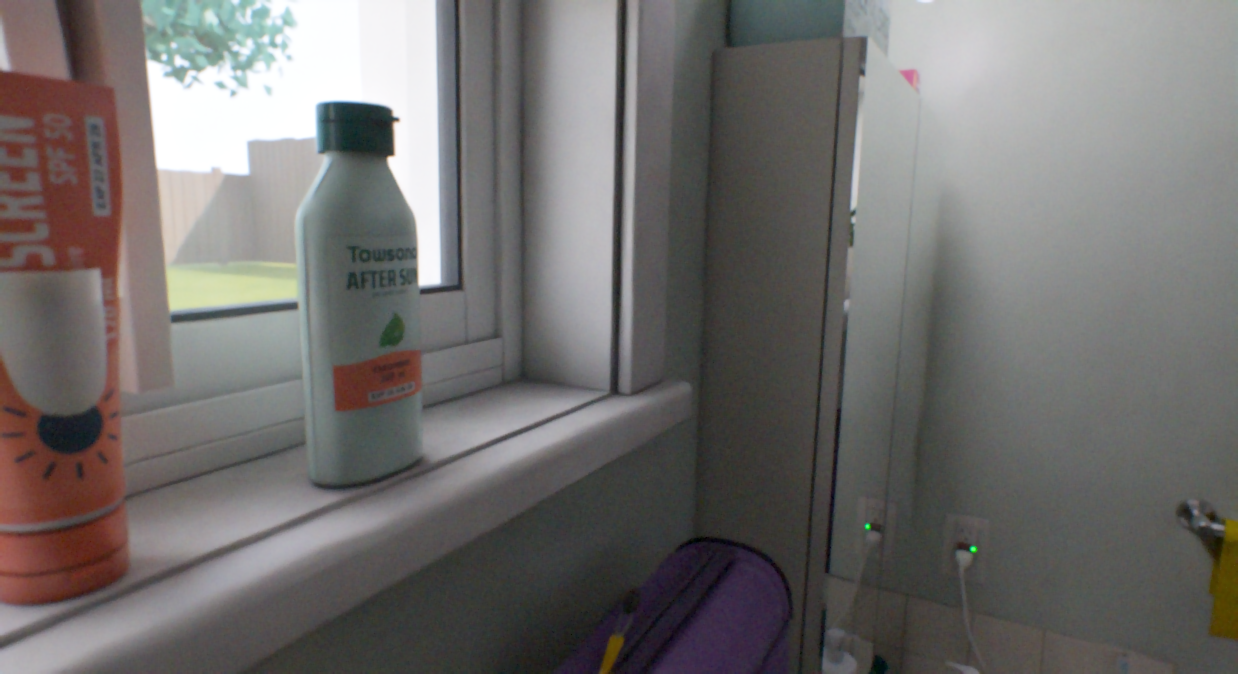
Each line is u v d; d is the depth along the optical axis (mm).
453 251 486
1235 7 1010
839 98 568
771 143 591
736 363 631
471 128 478
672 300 583
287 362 374
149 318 292
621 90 481
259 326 358
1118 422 1134
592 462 435
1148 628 1153
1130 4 1062
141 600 232
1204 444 1087
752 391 627
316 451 317
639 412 485
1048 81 1120
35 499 218
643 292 509
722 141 611
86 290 223
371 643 333
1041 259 1155
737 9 616
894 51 1220
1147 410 1114
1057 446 1179
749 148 601
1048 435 1183
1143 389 1113
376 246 314
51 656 204
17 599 223
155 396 318
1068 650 1205
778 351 611
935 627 1304
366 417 321
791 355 606
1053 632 1213
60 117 224
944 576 1292
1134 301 1104
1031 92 1133
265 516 290
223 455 341
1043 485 1196
